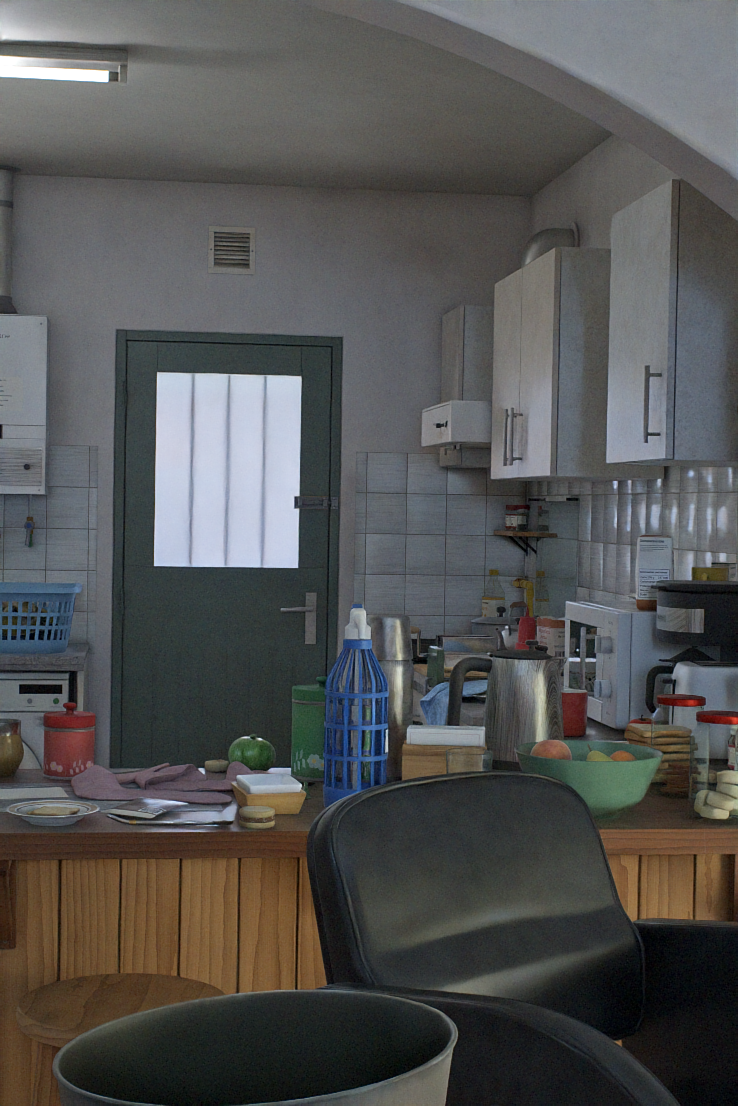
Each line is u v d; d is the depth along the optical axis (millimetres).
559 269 4674
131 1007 2566
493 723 3077
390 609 6390
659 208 3770
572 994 2148
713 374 3711
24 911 2787
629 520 5086
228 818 2681
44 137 5534
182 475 6300
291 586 6346
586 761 2669
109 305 6227
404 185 6240
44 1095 2490
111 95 4947
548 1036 1679
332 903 2034
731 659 3670
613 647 3770
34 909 2789
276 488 6346
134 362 6248
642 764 2695
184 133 5434
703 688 3319
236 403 6318
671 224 3691
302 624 6355
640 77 2879
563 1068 1662
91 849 2549
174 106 5068
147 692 6289
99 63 4455
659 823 2707
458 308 6058
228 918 2831
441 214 6374
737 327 3715
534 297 4900
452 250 6384
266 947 2840
